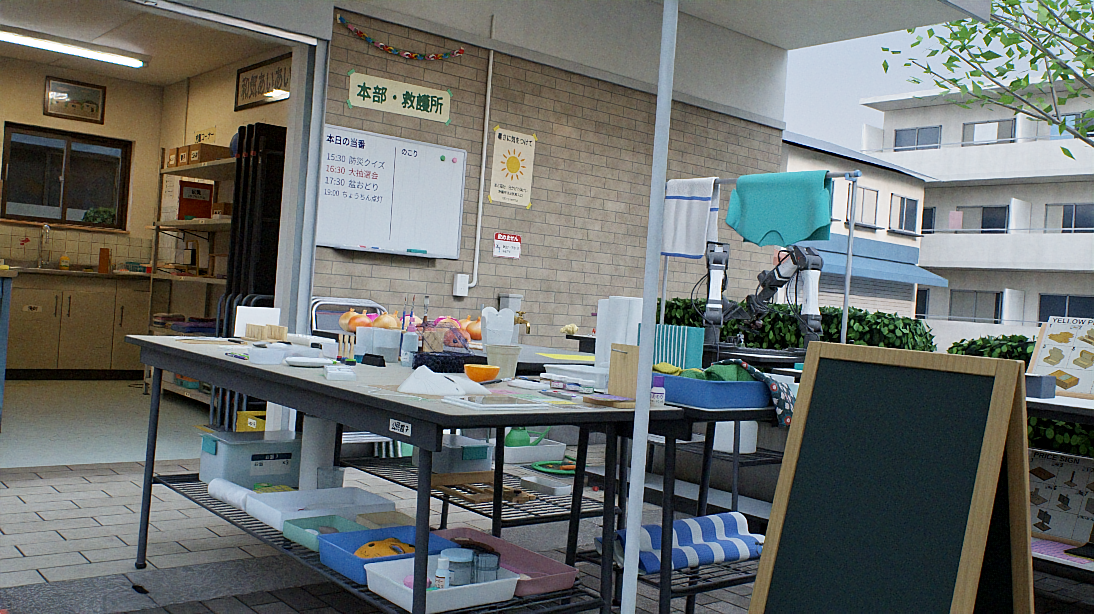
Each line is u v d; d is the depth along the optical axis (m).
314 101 4.802
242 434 2.979
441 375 1.990
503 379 2.227
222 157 6.711
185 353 2.606
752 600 2.080
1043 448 3.826
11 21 6.543
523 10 5.717
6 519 3.413
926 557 1.841
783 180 4.504
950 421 1.885
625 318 2.545
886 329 4.395
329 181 4.959
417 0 5.254
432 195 5.359
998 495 1.923
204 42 6.737
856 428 2.029
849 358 2.082
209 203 7.168
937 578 1.814
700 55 6.715
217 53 7.043
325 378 2.120
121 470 4.376
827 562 1.986
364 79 5.068
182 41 6.755
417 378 1.964
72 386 7.241
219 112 7.461
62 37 6.885
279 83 6.633
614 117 6.220
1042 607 3.261
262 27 4.605
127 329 7.828
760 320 4.913
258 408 5.750
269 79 6.763
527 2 5.733
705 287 6.861
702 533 2.466
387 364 2.626
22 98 7.786
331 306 5.012
